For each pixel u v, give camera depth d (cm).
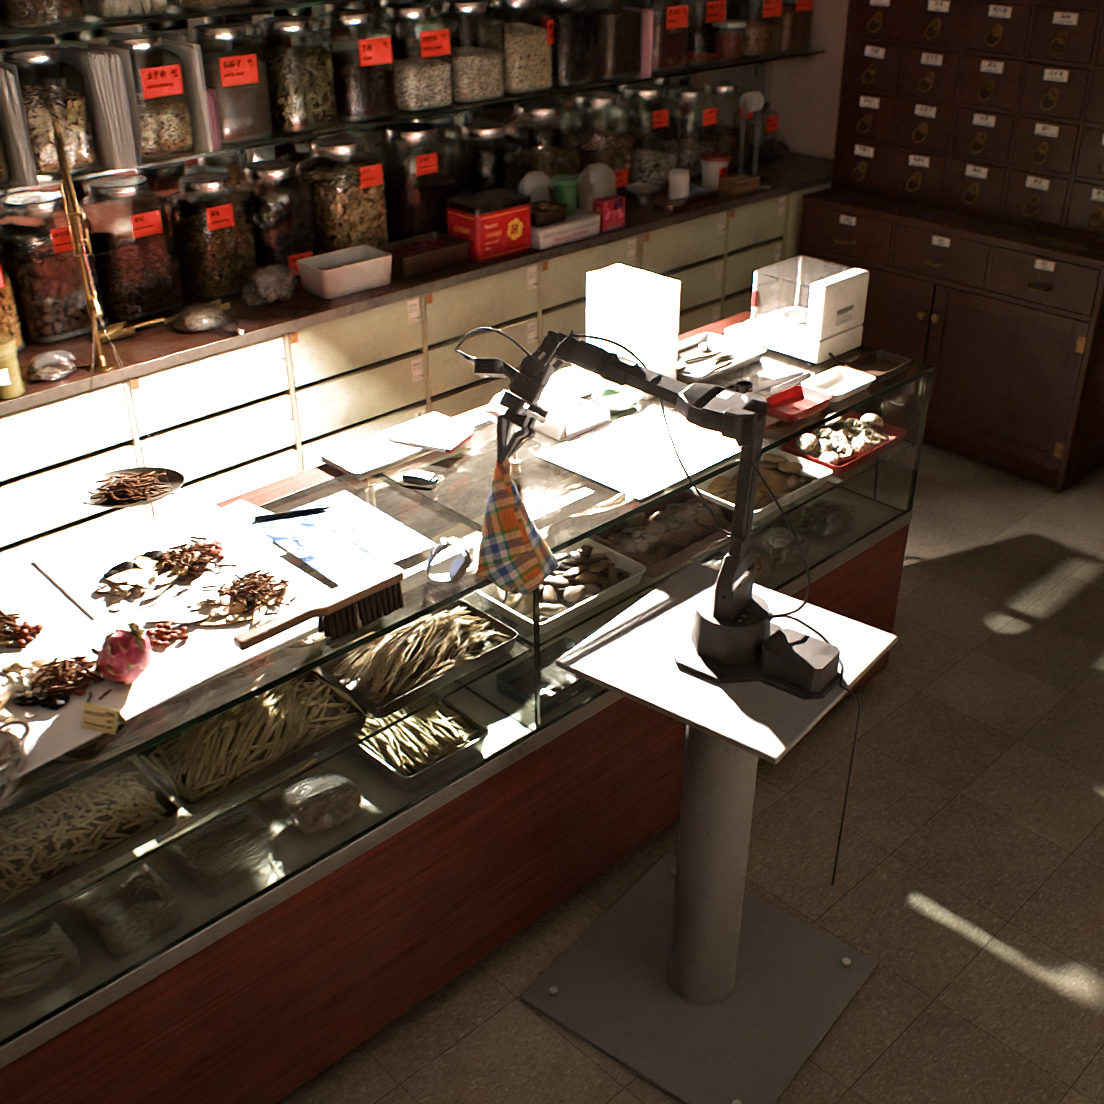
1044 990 250.8
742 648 204.5
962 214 455.6
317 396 359.5
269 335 338.6
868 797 303.9
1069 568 400.1
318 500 235.8
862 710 334.9
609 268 281.7
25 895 170.0
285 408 353.0
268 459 355.8
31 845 173.5
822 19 501.3
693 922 237.4
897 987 252.3
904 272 461.2
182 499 339.9
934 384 469.1
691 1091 230.0
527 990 251.4
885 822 295.9
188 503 341.8
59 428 307.1
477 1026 245.1
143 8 310.9
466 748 227.8
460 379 396.6
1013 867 282.0
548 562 214.0
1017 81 422.1
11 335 294.0
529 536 209.5
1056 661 354.1
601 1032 242.1
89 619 199.6
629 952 260.0
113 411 315.6
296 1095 231.2
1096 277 408.0
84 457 317.8
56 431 306.8
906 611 378.3
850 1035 242.1
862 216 465.8
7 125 297.2
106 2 304.1
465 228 386.5
